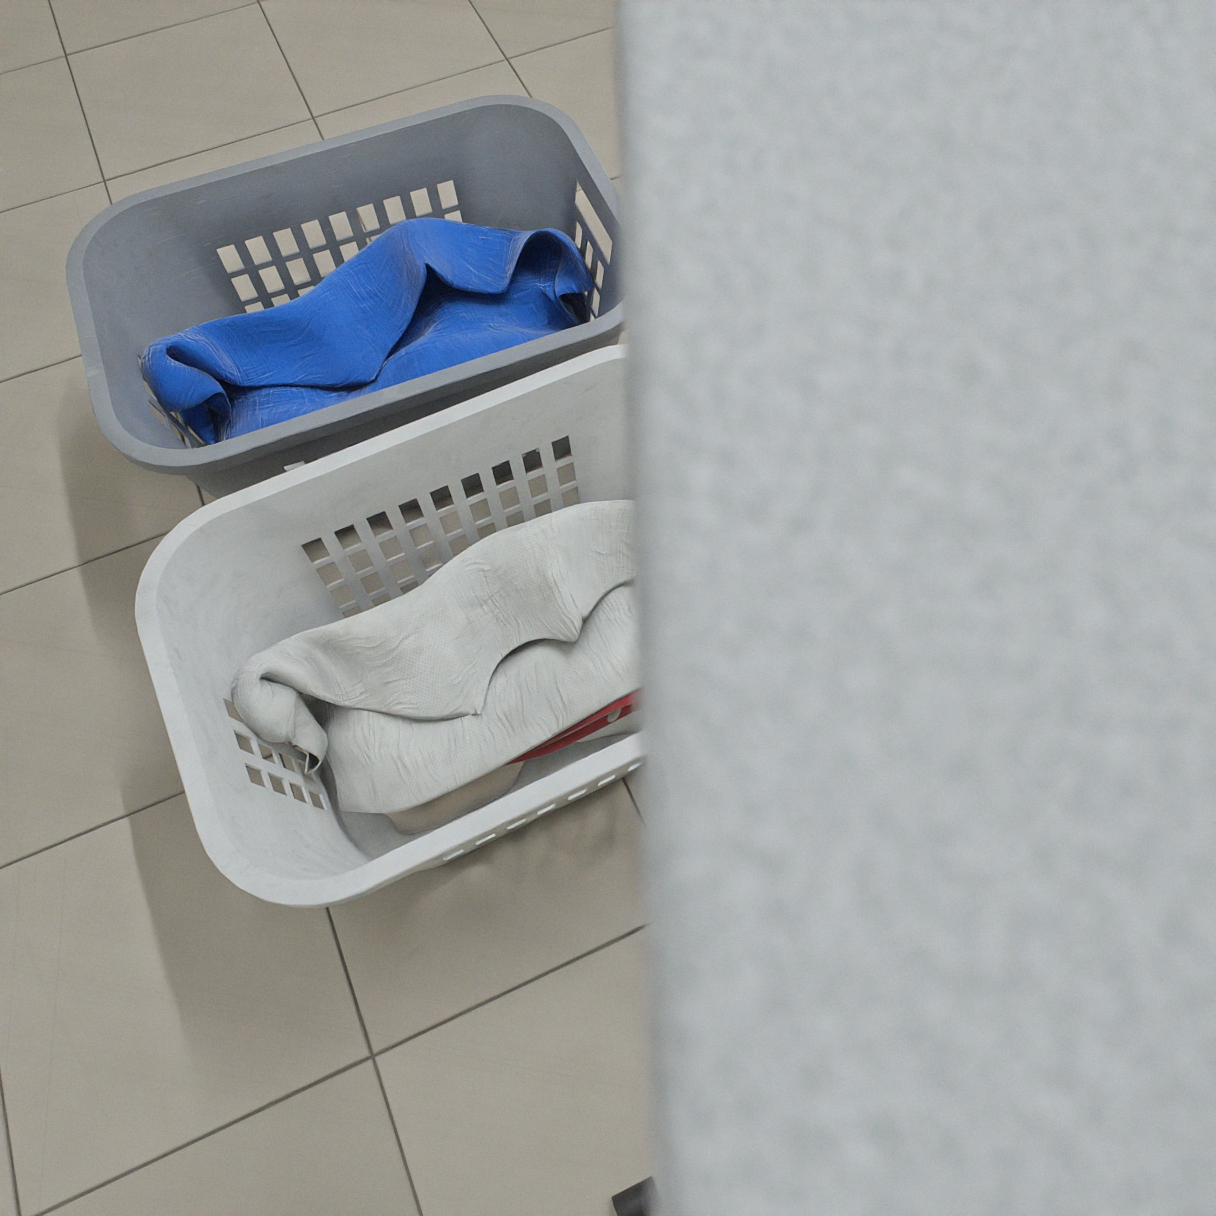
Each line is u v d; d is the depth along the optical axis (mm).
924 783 107
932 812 105
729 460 127
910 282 140
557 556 893
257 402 1071
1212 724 109
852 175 150
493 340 1095
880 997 97
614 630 942
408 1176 847
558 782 727
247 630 931
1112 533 121
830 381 132
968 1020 96
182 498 1170
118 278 1034
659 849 110
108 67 1543
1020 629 115
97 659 1076
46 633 1092
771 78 161
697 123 156
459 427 889
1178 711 110
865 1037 95
